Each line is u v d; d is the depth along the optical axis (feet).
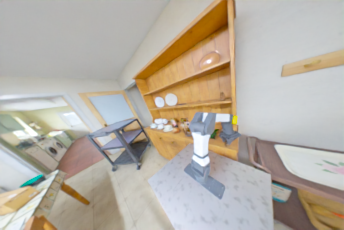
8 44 2.324
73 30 2.335
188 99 3.141
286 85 1.641
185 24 2.172
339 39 1.167
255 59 1.725
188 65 2.532
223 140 1.779
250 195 0.998
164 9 2.302
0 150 3.441
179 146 2.930
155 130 3.638
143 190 3.270
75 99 5.061
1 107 7.358
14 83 3.693
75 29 2.320
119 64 4.621
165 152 4.138
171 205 1.068
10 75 3.576
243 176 1.215
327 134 1.619
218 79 2.221
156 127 4.026
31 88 3.993
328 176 1.222
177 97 3.436
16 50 2.544
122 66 4.910
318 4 1.144
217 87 2.329
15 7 1.666
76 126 13.969
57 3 1.740
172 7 2.169
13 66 3.129
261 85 1.852
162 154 4.659
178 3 2.056
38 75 4.002
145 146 5.694
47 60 3.203
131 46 3.449
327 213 1.635
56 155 7.233
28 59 2.966
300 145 1.771
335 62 1.234
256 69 1.784
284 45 1.448
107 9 2.029
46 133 11.792
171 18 2.302
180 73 2.827
